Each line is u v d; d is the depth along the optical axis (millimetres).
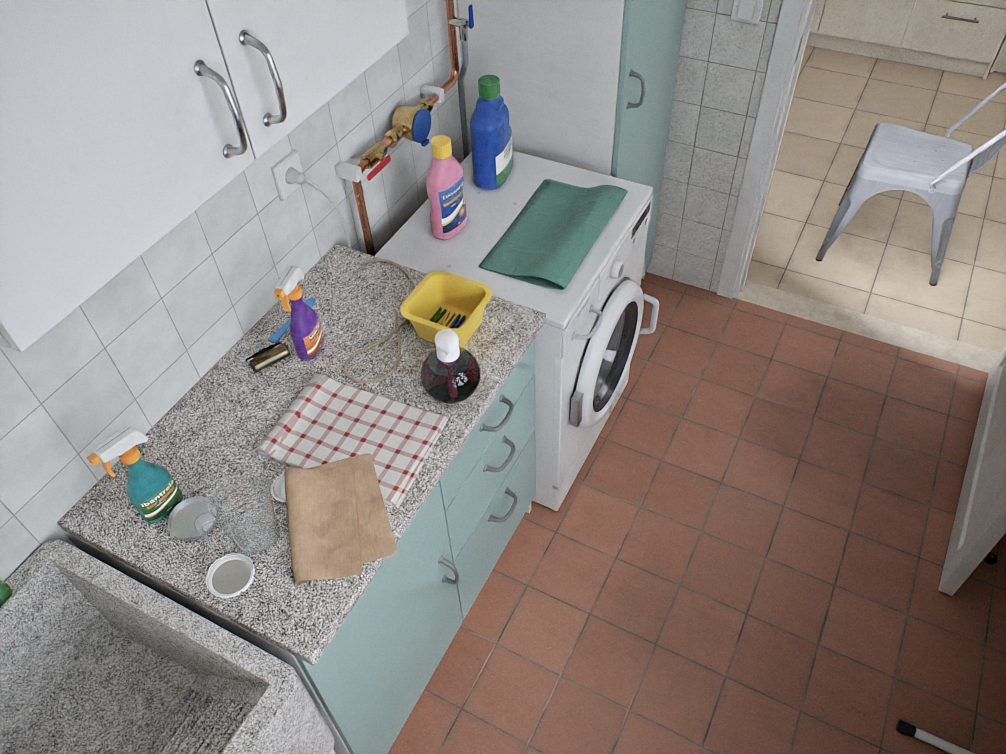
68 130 944
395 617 1727
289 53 1231
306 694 1391
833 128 3909
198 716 1444
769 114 2566
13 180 904
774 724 2102
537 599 2355
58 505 1535
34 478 1465
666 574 2392
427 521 1710
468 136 2527
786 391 2837
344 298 1930
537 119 2359
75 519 1547
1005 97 4027
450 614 2081
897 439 2684
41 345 1385
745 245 2964
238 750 1266
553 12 2103
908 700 2130
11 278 941
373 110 2029
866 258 3281
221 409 1715
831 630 2262
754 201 2807
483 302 1779
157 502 1503
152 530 1524
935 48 4127
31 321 983
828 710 2121
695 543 2456
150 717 1586
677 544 2456
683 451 2684
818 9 4256
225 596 1417
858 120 3946
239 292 1799
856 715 2110
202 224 1629
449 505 1805
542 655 2245
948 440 2674
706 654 2230
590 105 2243
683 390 2858
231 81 1147
